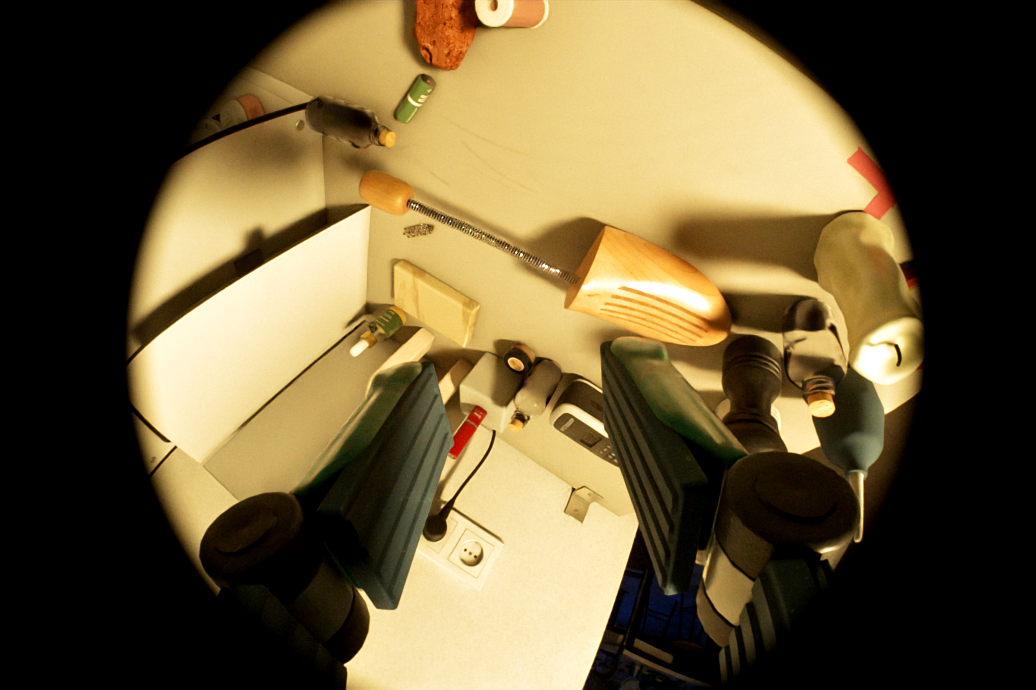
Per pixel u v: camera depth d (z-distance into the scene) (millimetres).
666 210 262
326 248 381
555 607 528
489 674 445
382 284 500
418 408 69
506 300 405
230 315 307
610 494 593
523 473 641
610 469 540
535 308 392
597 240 280
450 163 321
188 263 307
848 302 172
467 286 420
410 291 446
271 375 433
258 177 327
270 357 408
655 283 266
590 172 269
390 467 55
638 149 242
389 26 255
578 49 216
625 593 3529
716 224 250
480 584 505
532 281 369
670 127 224
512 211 325
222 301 288
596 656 2605
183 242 288
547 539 587
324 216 455
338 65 299
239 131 275
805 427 324
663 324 288
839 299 184
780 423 318
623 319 293
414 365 77
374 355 556
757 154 209
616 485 564
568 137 259
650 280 265
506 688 439
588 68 221
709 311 273
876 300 148
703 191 240
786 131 192
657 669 1866
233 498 459
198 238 302
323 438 459
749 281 265
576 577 565
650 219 272
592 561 589
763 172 214
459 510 568
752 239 244
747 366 268
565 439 543
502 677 447
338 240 392
